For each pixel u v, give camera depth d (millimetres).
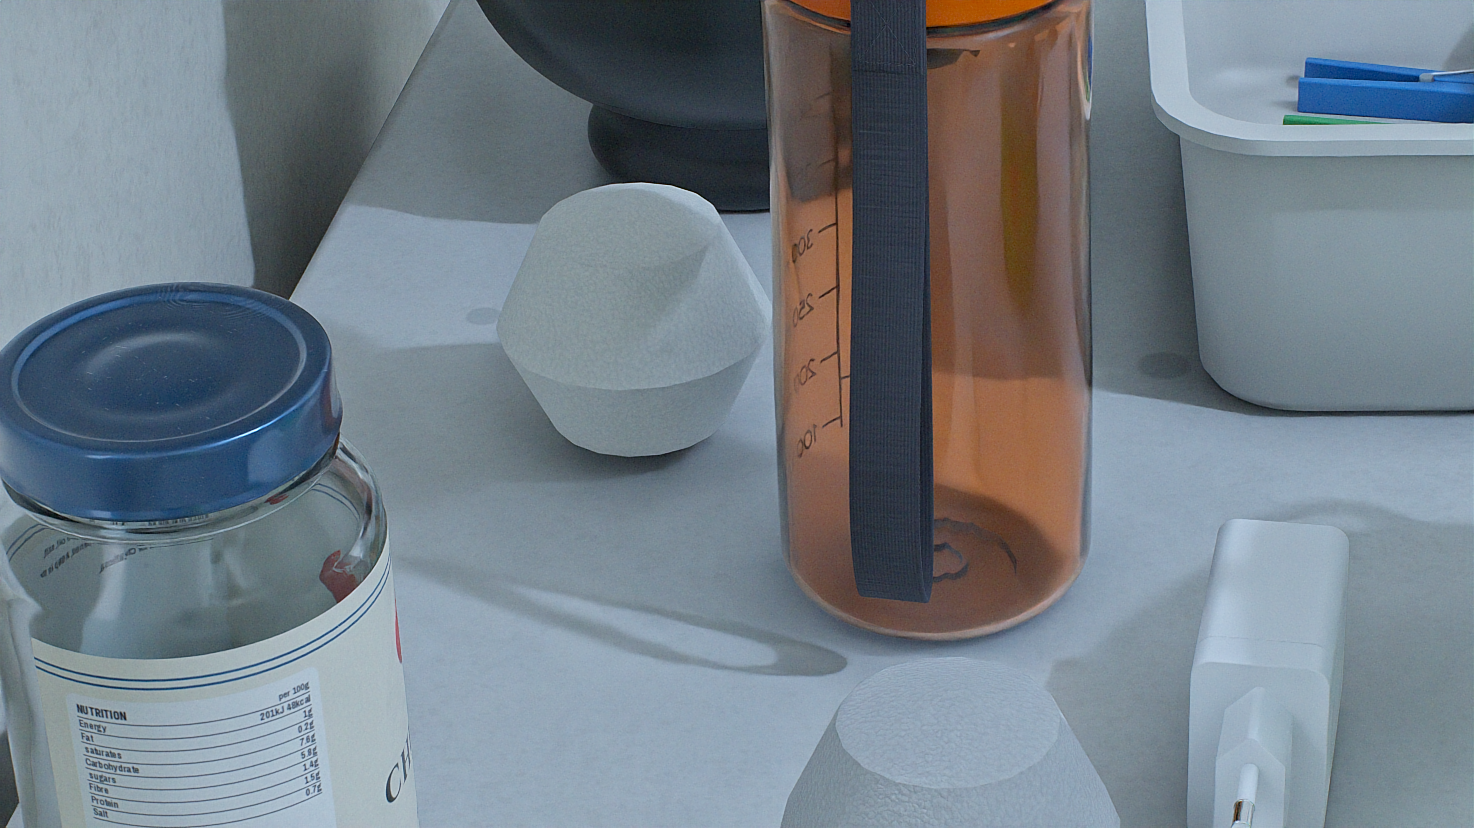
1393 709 841
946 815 728
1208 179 913
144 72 992
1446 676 850
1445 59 1092
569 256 907
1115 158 1070
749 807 820
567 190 1066
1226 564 809
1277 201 907
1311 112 1079
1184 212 1041
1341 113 1077
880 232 800
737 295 917
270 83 1105
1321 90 1075
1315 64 1085
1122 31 1139
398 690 728
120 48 972
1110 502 917
